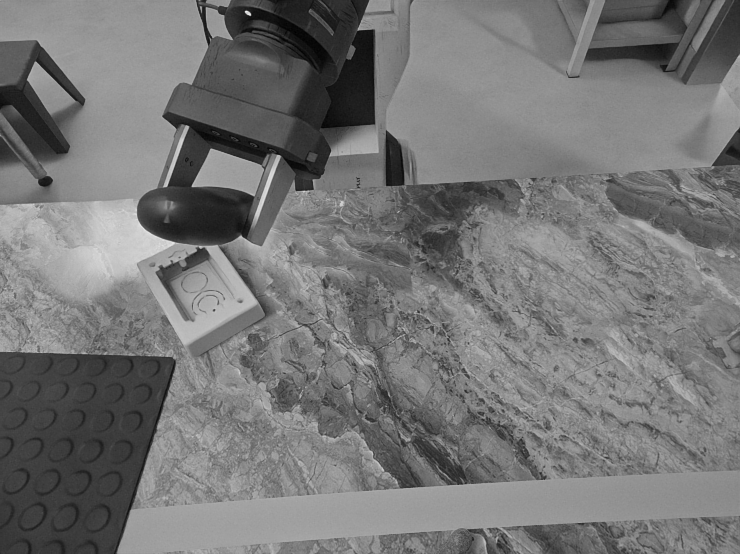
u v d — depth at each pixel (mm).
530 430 454
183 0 2363
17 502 430
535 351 498
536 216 598
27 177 1719
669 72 1950
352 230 594
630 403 466
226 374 493
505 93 1914
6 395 485
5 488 437
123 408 473
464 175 1674
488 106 1873
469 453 444
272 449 451
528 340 505
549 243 574
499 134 1784
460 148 1749
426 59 2054
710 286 536
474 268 558
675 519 412
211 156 1759
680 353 494
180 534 415
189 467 444
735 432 450
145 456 449
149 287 555
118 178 1707
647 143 1733
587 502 420
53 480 439
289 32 345
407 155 738
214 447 453
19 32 2228
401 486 430
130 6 2340
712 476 430
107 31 2225
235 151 382
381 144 662
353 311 530
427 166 1703
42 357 506
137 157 1764
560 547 402
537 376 483
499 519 414
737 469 433
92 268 572
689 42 1861
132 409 472
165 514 423
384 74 590
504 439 450
